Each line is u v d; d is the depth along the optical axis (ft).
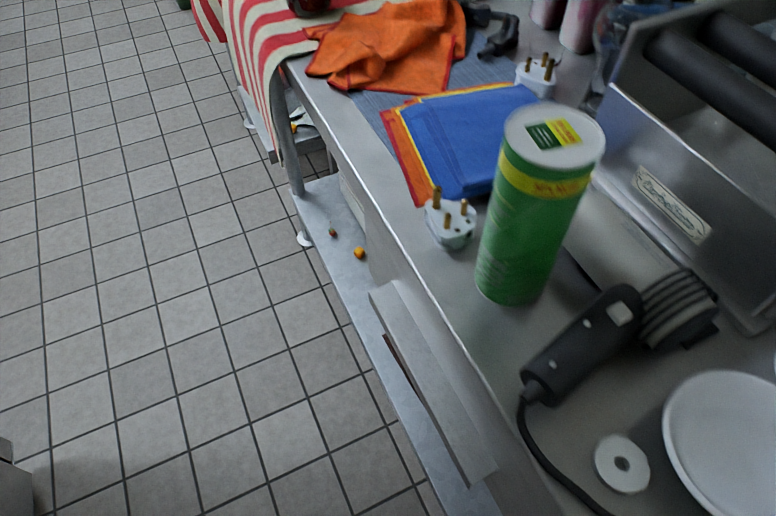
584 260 1.475
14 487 3.594
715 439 1.264
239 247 5.411
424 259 1.633
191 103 6.935
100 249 5.421
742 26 1.535
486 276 1.465
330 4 2.609
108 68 7.470
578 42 2.270
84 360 4.642
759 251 1.346
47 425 4.285
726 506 1.146
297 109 5.246
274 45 2.372
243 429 4.241
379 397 4.392
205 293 5.064
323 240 4.532
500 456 1.511
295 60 2.328
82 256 5.367
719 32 1.568
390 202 1.786
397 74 2.226
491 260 1.396
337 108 2.110
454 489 3.273
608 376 1.385
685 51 1.469
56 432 4.248
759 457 1.233
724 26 1.559
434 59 2.286
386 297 1.950
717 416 1.282
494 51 2.292
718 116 1.984
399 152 1.911
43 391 4.467
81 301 5.028
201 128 6.611
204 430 4.241
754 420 1.267
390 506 3.872
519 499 1.490
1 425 4.290
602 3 2.118
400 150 1.917
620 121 1.632
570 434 1.292
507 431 1.335
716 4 1.567
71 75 7.375
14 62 7.600
